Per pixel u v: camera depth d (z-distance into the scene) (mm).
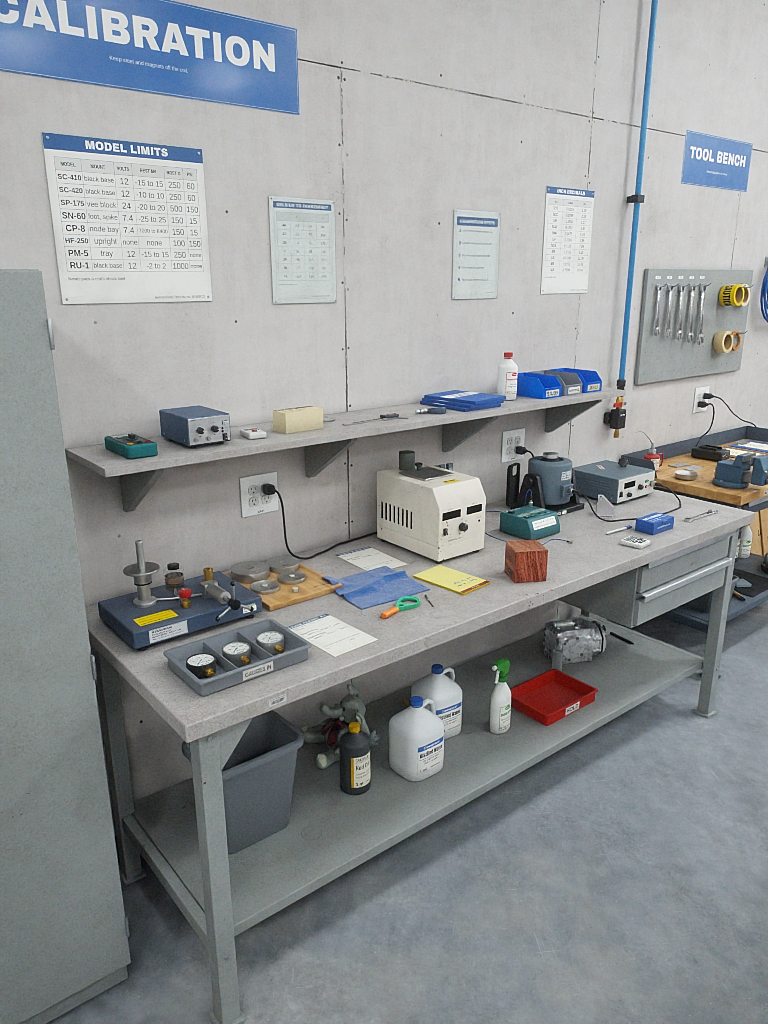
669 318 3610
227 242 2207
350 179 2412
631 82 3128
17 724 1668
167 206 2073
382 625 2043
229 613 2027
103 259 2001
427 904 2288
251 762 2064
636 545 2614
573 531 2795
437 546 2452
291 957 2111
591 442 3523
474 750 2625
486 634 3366
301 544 2621
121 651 1904
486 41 2620
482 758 2581
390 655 1915
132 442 1953
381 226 2526
